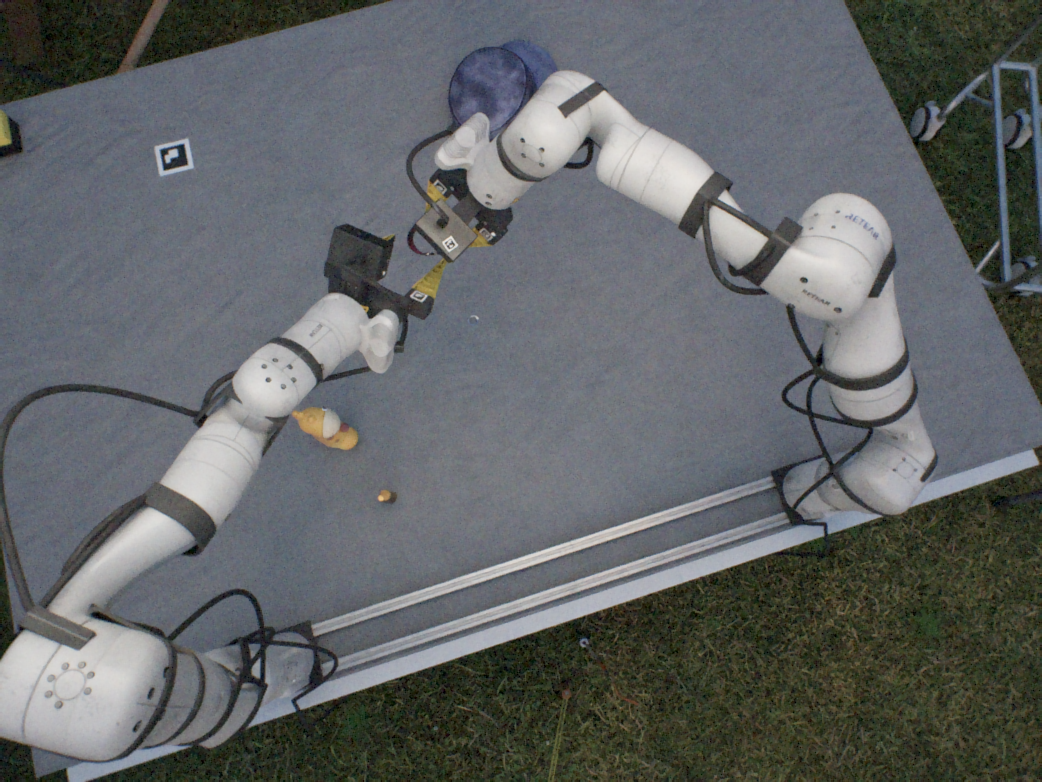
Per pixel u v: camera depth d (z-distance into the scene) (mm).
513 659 2002
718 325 1345
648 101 1453
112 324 1348
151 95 1459
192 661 654
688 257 1376
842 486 995
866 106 1450
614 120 704
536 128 694
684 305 1354
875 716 1959
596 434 1299
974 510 2093
